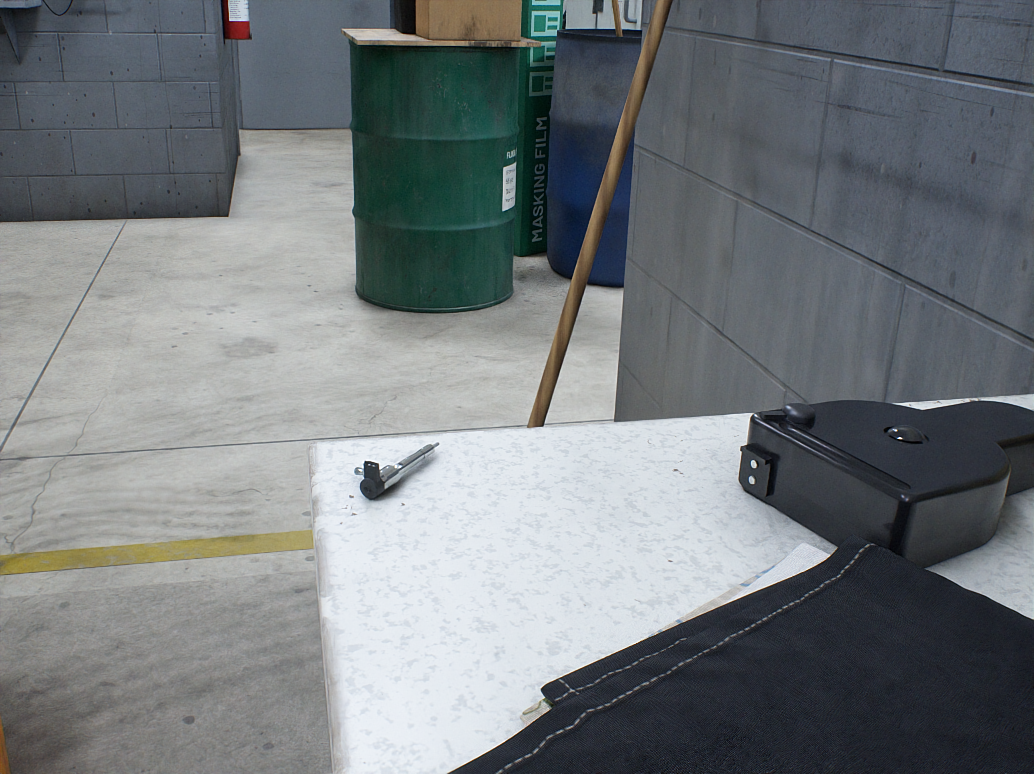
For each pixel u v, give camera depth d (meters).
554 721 0.265
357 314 3.437
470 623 0.318
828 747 0.258
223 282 3.738
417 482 0.404
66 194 4.514
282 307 3.484
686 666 0.287
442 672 0.295
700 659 0.290
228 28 5.045
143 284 3.687
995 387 0.904
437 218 3.350
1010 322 0.880
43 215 4.526
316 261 4.040
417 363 3.027
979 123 0.904
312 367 2.971
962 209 0.934
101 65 4.349
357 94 3.333
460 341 3.218
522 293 3.718
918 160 0.995
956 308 0.951
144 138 4.499
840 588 0.326
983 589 0.344
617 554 0.358
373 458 0.423
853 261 1.121
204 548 2.032
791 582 0.332
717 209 1.465
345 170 5.871
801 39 1.202
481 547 0.360
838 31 1.122
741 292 1.404
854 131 1.103
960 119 0.929
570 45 3.593
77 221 4.551
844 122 1.122
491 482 0.406
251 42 6.995
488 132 3.313
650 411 1.789
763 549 0.364
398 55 3.169
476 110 3.259
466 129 3.265
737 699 0.274
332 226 4.592
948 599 0.313
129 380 2.838
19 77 4.295
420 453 0.416
